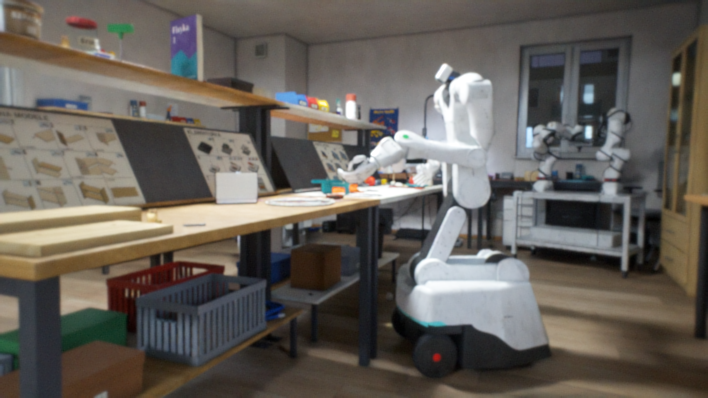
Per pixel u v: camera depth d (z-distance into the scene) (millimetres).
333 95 6445
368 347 2083
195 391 1845
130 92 4788
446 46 5811
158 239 902
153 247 890
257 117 2235
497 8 5029
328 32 5960
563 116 5442
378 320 2687
